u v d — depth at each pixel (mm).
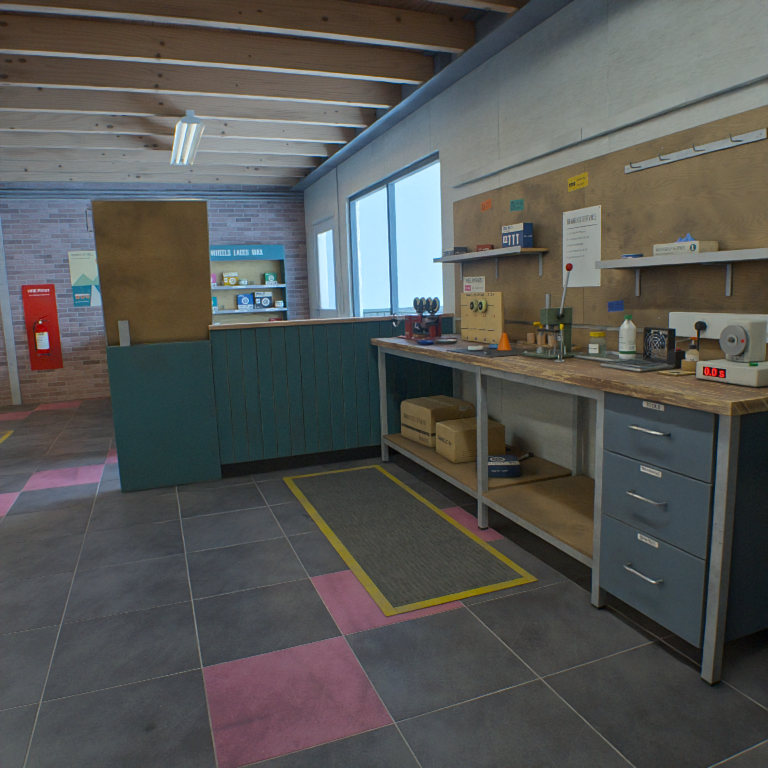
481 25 3656
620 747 1569
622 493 2080
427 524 3175
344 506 3491
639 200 2719
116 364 3776
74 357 7700
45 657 2066
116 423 3820
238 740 1654
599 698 1771
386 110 5155
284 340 4153
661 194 2597
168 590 2547
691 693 1766
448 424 3700
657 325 2690
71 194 7441
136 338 3892
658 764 1502
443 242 4629
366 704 1792
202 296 3950
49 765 1561
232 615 2331
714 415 1699
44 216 7363
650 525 1967
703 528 1765
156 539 3103
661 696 1762
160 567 2772
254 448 4175
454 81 4200
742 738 1569
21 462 4707
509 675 1903
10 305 7359
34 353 7509
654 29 2560
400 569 2671
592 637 2091
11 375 7441
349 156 6447
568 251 3221
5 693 1866
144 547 3004
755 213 2189
